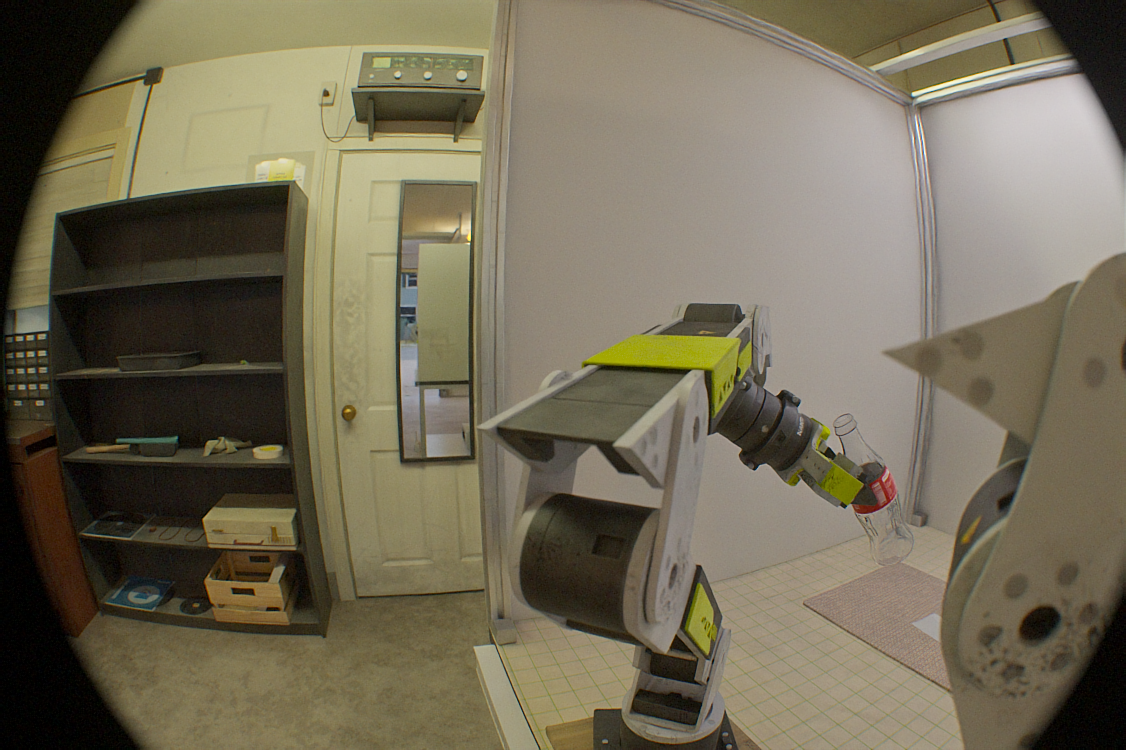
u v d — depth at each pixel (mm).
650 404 208
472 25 1852
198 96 1637
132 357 1437
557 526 208
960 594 91
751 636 647
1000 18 1058
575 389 235
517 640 652
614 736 428
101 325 1570
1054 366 75
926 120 891
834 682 511
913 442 991
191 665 1323
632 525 200
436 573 2264
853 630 616
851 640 597
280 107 1806
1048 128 593
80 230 1392
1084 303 66
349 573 2108
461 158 2124
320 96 1835
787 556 881
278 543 1663
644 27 684
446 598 2252
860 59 1820
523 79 632
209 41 1465
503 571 660
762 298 798
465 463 2270
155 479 1732
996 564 81
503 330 631
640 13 679
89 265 1508
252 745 1044
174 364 1526
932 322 942
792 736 428
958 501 885
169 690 1130
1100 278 63
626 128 691
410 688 1547
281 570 1694
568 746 428
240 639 1602
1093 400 66
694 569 265
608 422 188
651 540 192
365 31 1769
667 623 226
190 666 1314
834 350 868
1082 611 63
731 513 818
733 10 705
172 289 1707
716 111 740
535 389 683
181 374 1509
